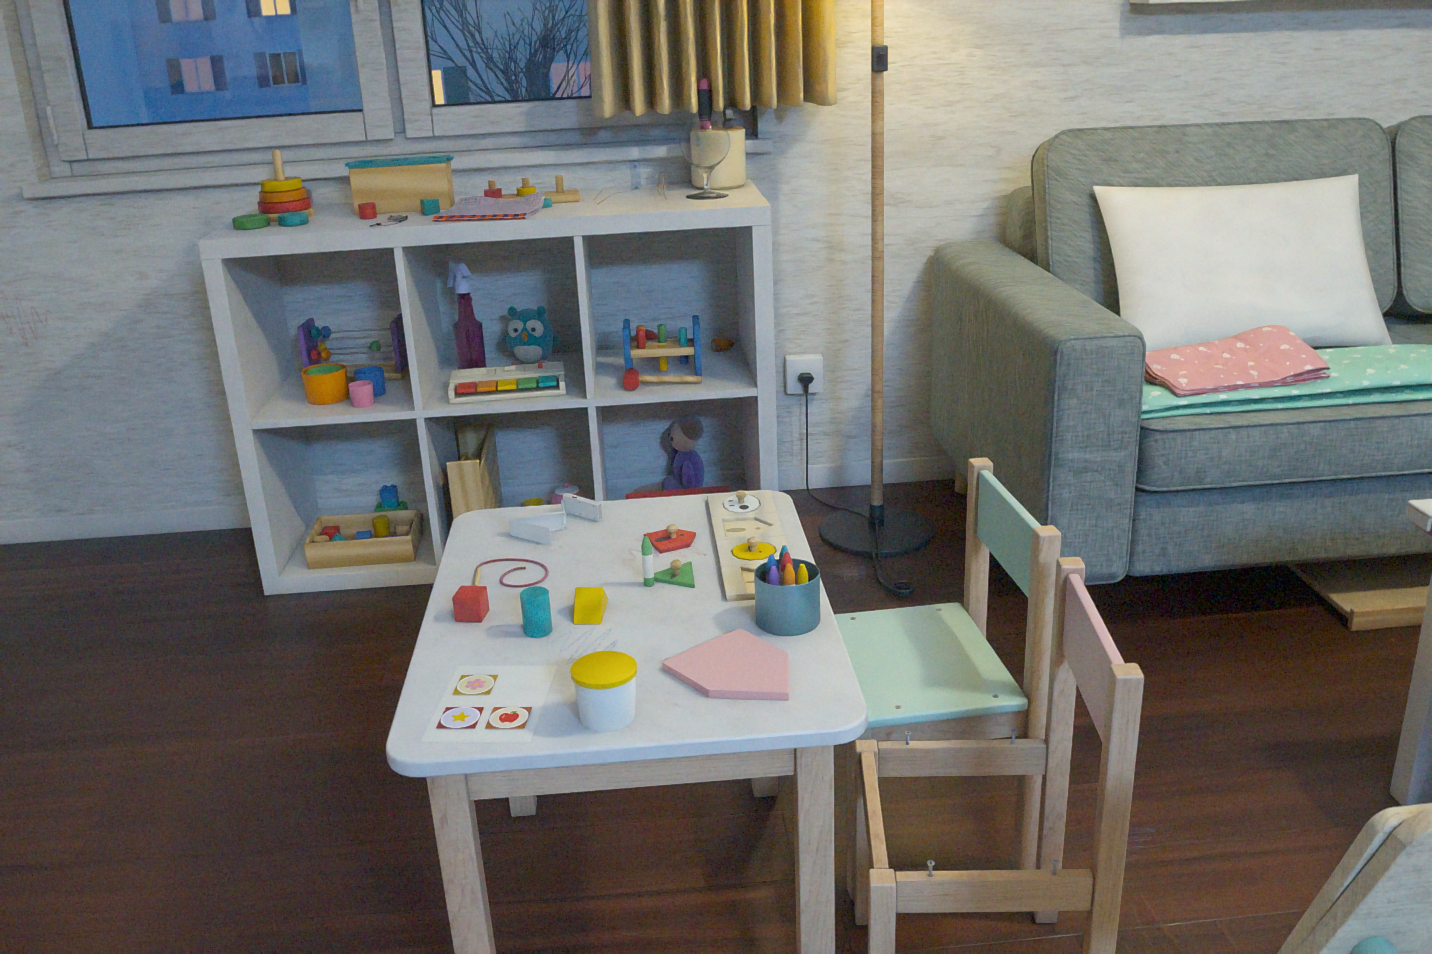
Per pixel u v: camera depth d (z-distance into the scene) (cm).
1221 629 233.1
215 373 288.3
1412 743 176.9
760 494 176.1
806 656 134.5
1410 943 77.2
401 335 275.6
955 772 154.6
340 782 199.3
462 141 280.1
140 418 290.7
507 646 139.5
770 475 264.3
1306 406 219.3
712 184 265.4
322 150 278.4
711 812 188.0
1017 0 271.7
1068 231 257.6
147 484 296.7
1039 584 154.0
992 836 179.5
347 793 196.4
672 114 279.3
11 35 260.6
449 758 119.1
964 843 178.3
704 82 262.0
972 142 282.2
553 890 172.8
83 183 267.8
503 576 156.1
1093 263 257.6
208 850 183.9
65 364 284.7
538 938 163.9
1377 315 250.1
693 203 250.5
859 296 293.3
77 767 206.0
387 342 288.8
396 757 119.7
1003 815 183.9
